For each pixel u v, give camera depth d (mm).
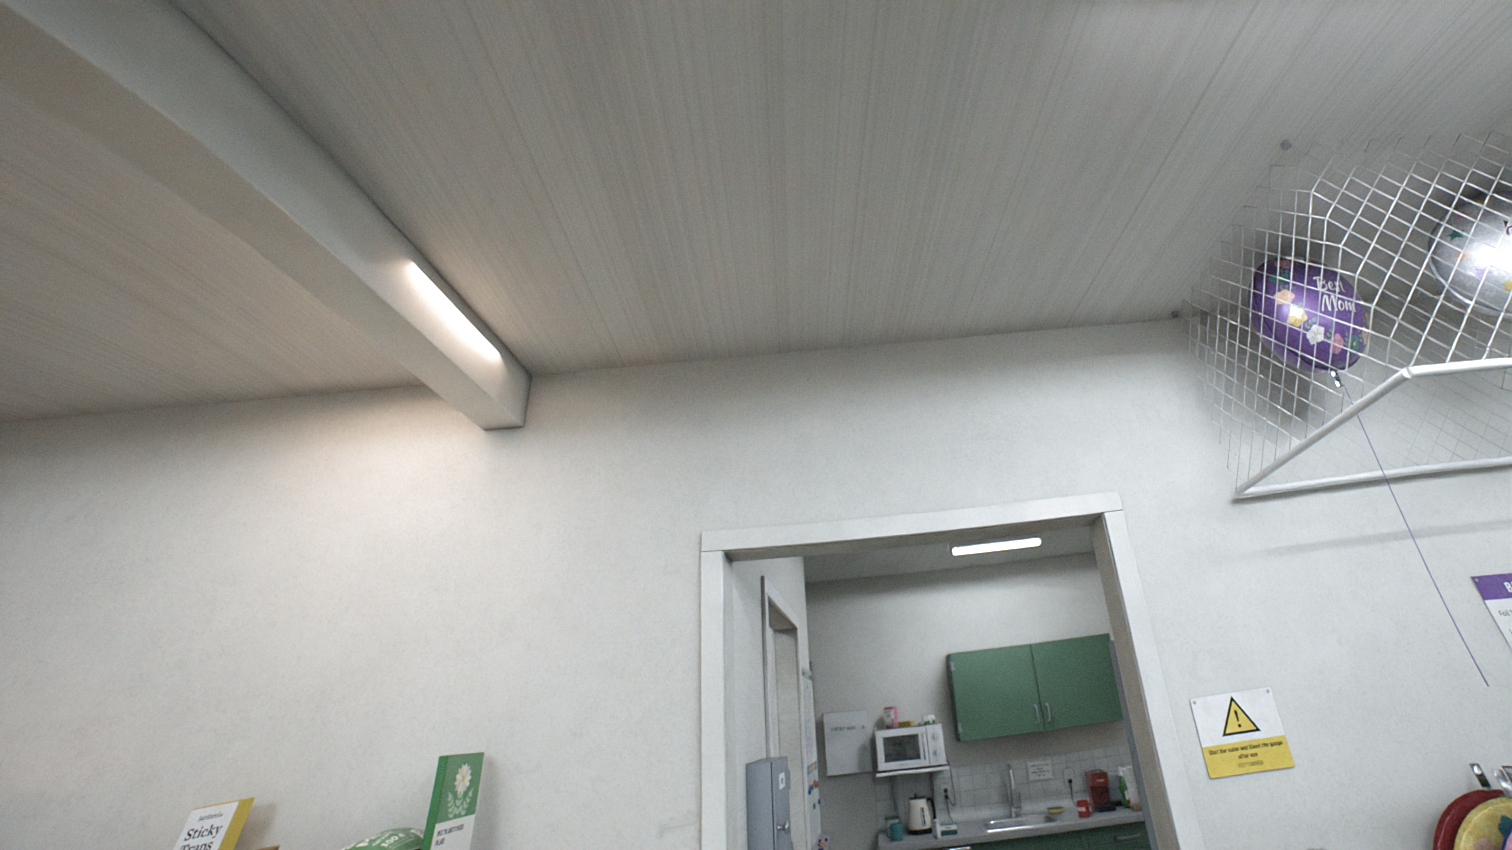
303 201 1190
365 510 1896
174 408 2077
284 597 1775
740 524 1870
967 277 1863
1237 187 1613
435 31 1069
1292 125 1437
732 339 2035
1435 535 1793
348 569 1811
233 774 1574
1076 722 4522
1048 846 3961
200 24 1022
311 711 1634
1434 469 1839
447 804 1408
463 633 1725
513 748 1588
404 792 1543
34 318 1633
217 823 1453
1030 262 1826
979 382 2068
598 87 1211
